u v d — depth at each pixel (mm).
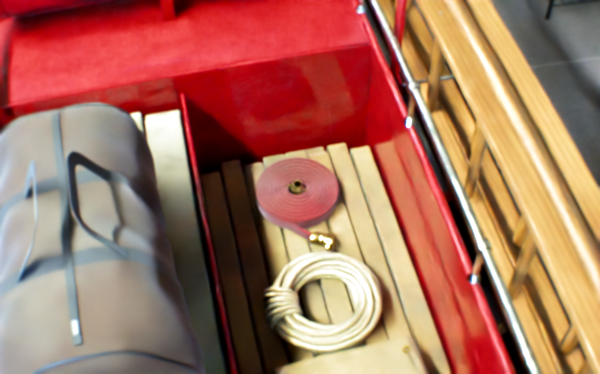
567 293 1569
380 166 2592
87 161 1726
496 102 1901
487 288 2301
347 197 2525
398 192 2422
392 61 2383
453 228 1971
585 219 1609
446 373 2145
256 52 2393
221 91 2425
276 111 2546
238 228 2454
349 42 2418
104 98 2337
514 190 1742
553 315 1936
